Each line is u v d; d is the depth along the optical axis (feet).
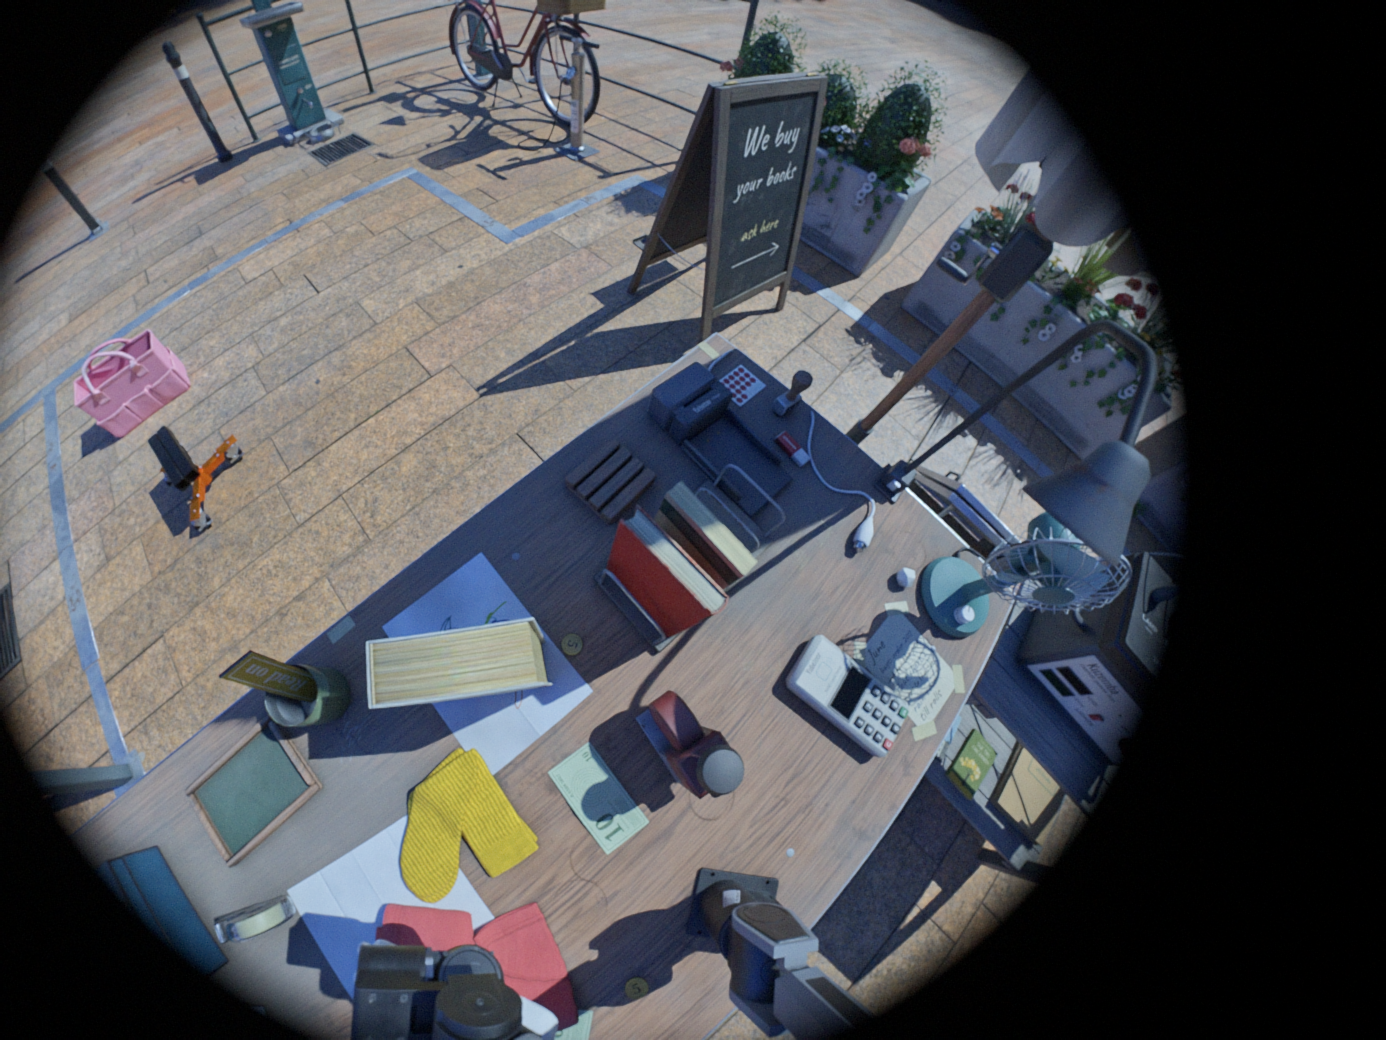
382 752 1.596
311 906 1.300
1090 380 4.445
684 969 1.236
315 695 1.646
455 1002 0.665
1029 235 1.874
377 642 1.154
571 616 1.863
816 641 1.730
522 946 1.271
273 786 1.487
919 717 1.633
